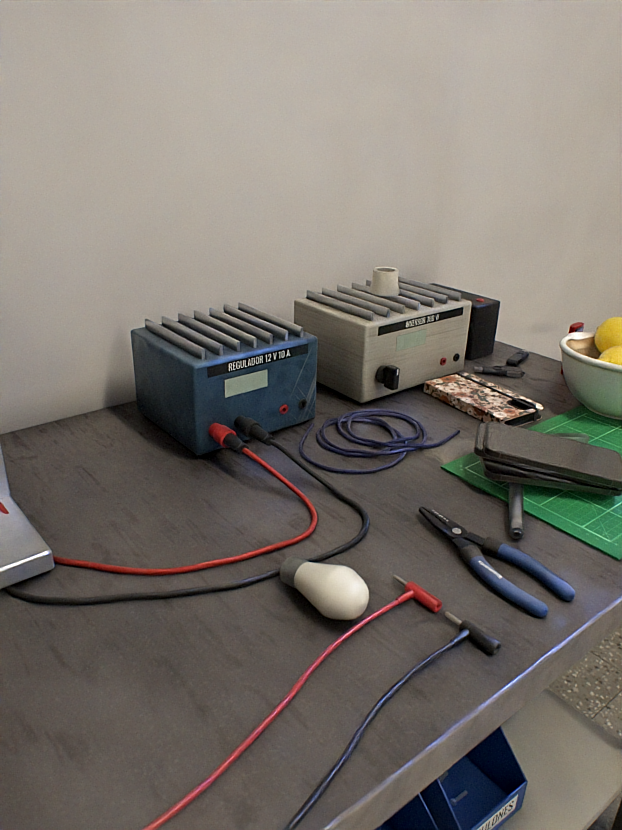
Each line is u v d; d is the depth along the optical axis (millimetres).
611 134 1456
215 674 494
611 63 1368
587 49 1303
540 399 978
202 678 490
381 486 744
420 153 1122
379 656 514
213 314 891
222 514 685
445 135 1144
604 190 1517
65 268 819
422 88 1075
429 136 1121
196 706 467
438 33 1057
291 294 1054
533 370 1086
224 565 610
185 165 869
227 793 409
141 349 829
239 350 778
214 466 775
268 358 796
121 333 895
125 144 812
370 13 965
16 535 602
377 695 480
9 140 732
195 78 838
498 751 1082
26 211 768
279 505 703
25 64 717
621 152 1506
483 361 1119
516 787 1068
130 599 563
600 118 1410
